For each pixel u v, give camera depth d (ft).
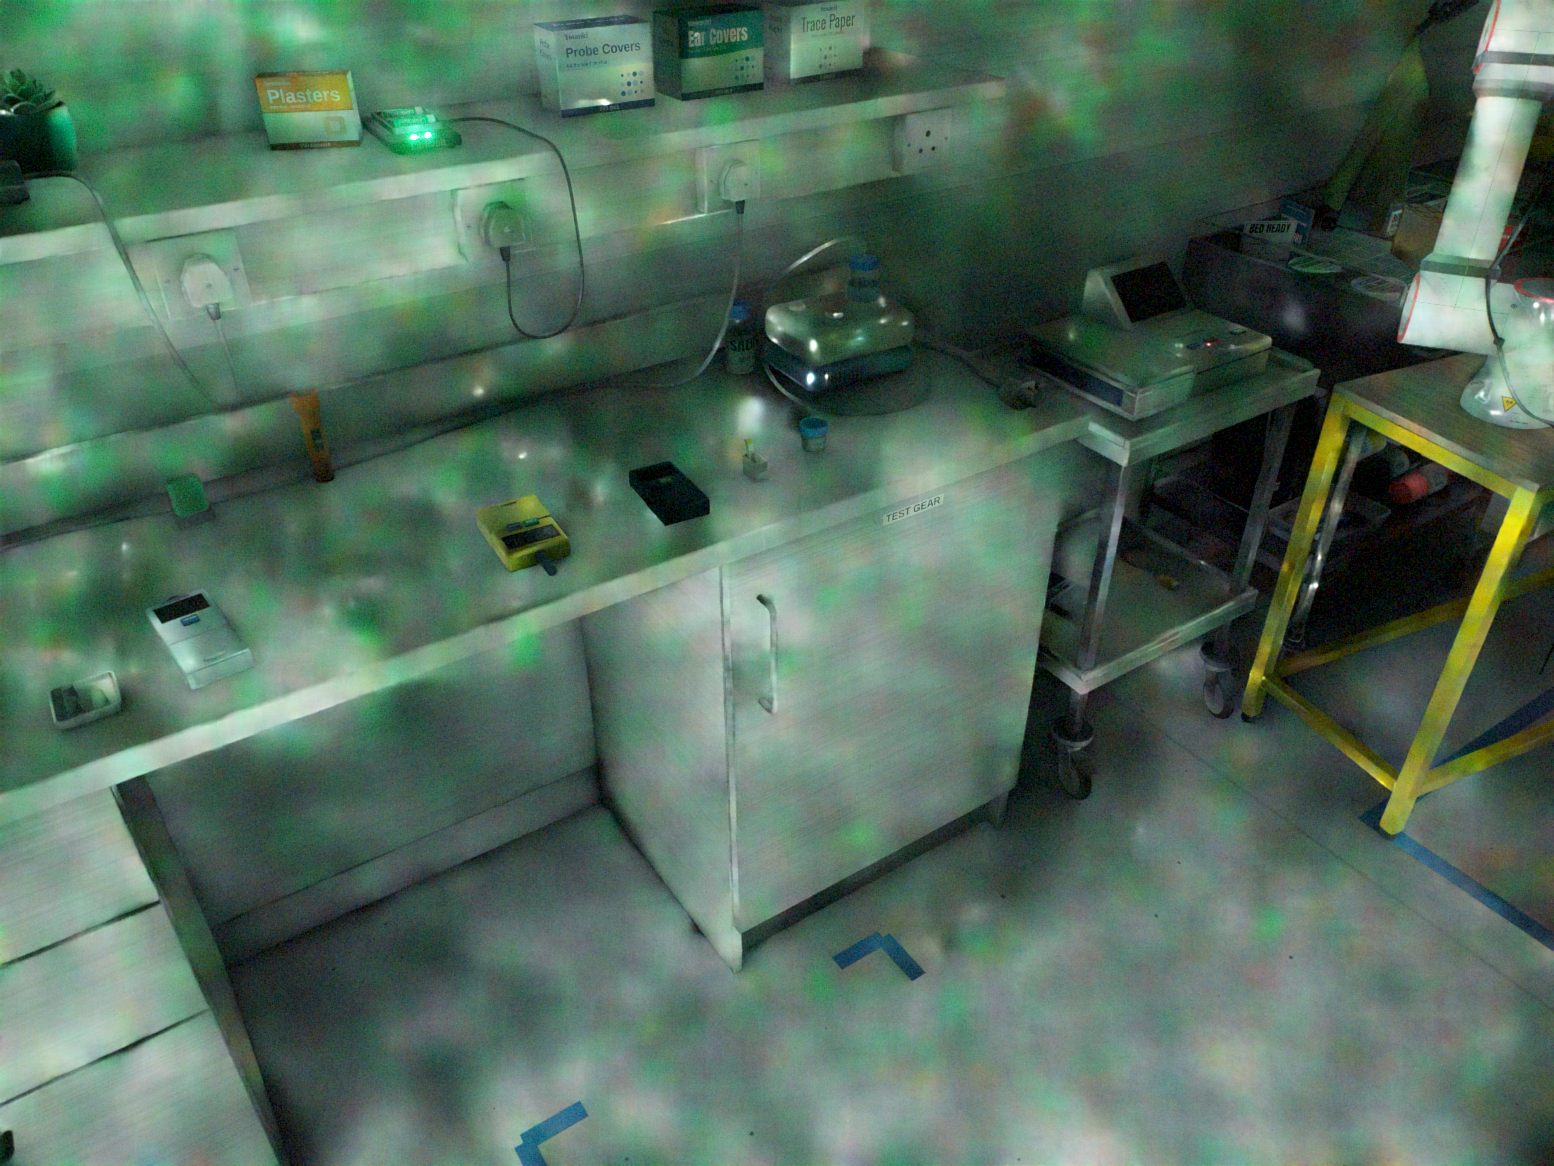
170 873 4.919
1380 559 9.973
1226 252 7.755
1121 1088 5.933
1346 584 9.664
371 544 4.729
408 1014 6.308
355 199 4.063
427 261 4.462
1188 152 7.842
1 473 4.686
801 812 6.031
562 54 4.676
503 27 5.011
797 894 6.372
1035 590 6.261
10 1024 4.026
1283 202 8.171
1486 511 9.132
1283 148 8.391
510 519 4.722
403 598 4.412
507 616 4.315
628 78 4.860
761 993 6.409
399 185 4.124
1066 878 7.075
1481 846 7.274
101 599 4.415
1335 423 6.901
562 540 4.595
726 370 6.127
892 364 5.976
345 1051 6.125
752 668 5.291
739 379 6.033
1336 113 8.543
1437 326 6.301
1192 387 6.586
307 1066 6.053
